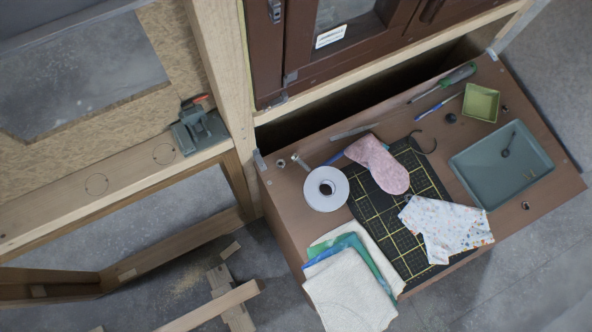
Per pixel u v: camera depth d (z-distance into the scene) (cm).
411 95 94.9
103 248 162.7
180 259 163.4
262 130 96.9
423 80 125.7
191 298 159.4
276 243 167.7
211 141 72.4
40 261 159.6
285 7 46.0
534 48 94.1
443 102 93.9
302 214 85.2
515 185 89.7
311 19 49.8
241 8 42.7
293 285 163.3
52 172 66.2
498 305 165.9
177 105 66.6
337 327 78.4
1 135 51.1
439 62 116.5
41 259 159.8
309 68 62.3
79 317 154.6
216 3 38.6
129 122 64.0
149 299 158.2
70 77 183.3
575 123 92.7
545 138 93.9
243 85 56.5
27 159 59.1
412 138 91.4
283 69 59.5
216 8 39.2
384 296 78.6
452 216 86.0
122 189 69.4
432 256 83.3
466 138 92.6
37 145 57.1
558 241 175.4
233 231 168.0
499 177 90.0
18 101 178.5
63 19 30.9
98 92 182.1
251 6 42.2
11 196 66.5
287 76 60.7
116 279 152.4
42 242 71.7
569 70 88.0
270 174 87.2
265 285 162.6
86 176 69.6
